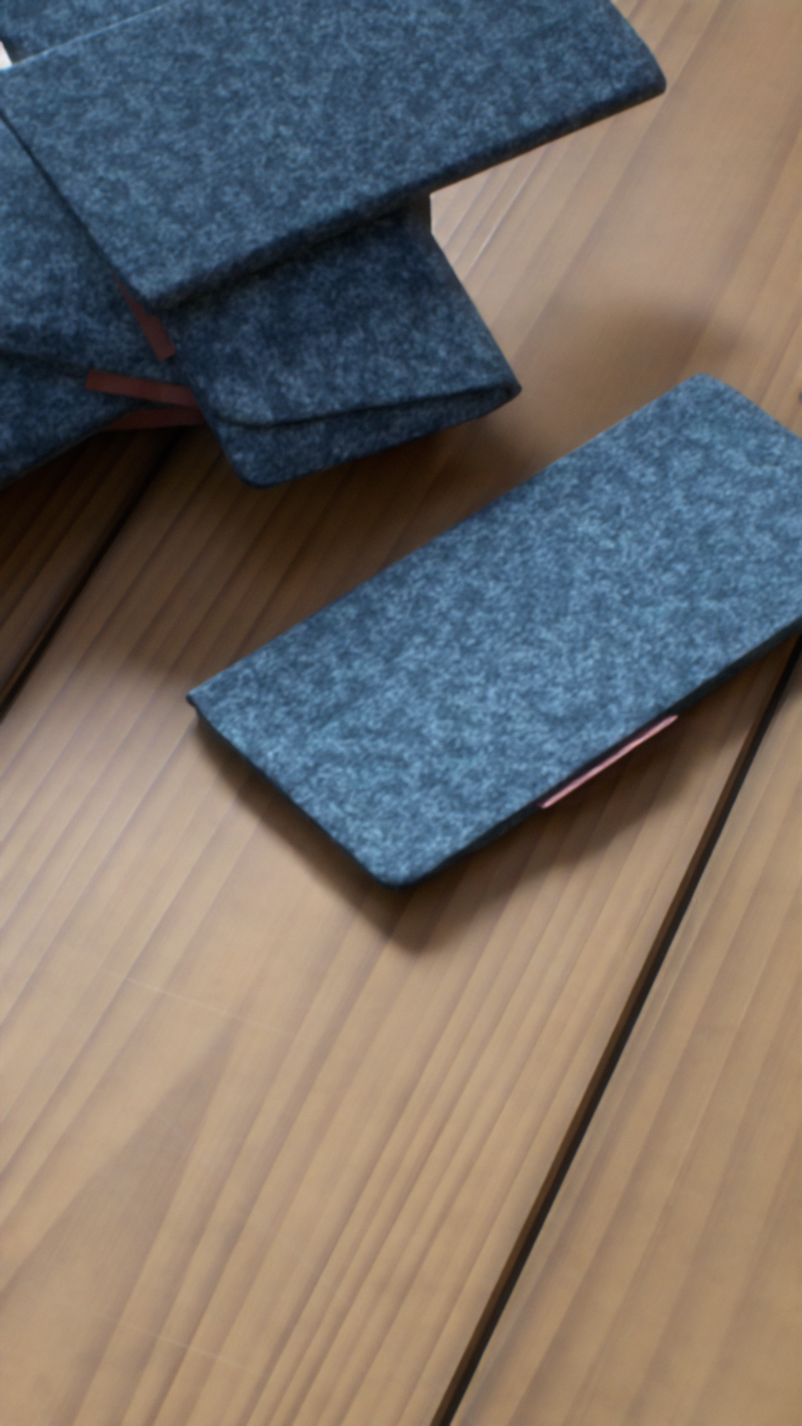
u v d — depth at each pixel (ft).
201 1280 2.059
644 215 2.696
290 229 2.422
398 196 2.468
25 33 2.466
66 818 2.296
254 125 2.452
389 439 2.427
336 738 2.304
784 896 2.251
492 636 2.363
